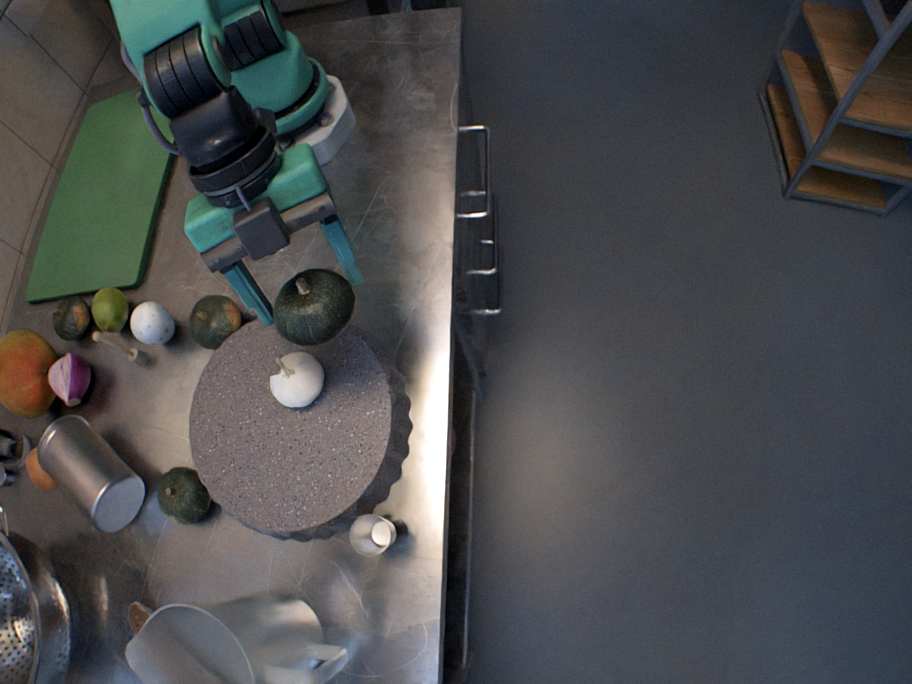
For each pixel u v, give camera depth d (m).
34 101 0.826
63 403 0.691
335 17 0.950
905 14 0.784
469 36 1.902
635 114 1.698
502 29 1.896
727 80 1.708
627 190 1.613
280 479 0.566
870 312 1.382
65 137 0.937
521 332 1.521
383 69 0.788
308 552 0.586
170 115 0.308
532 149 1.700
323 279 0.446
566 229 1.598
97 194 0.788
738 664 1.152
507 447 1.432
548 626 1.276
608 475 1.374
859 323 1.379
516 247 1.601
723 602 1.220
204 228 0.369
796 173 1.417
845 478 1.254
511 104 1.768
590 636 1.251
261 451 0.578
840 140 1.301
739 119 1.649
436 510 0.584
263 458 0.575
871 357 1.342
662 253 1.536
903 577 1.124
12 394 0.598
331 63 0.810
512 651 1.267
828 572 1.181
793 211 1.520
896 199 1.349
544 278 1.560
